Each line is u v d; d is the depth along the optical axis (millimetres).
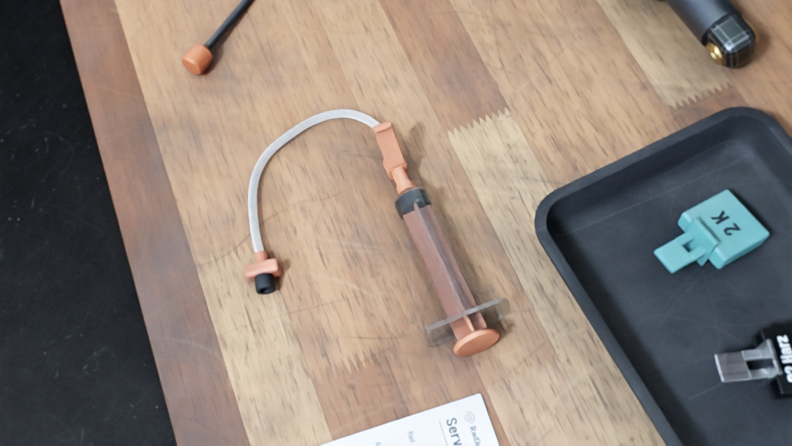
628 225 495
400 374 476
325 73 572
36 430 1385
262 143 554
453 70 560
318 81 570
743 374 433
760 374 434
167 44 600
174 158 558
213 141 560
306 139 551
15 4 1801
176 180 550
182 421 480
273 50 586
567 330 475
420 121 546
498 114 541
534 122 536
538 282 489
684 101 529
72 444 1367
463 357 476
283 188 537
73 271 1504
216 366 491
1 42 1759
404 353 481
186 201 542
